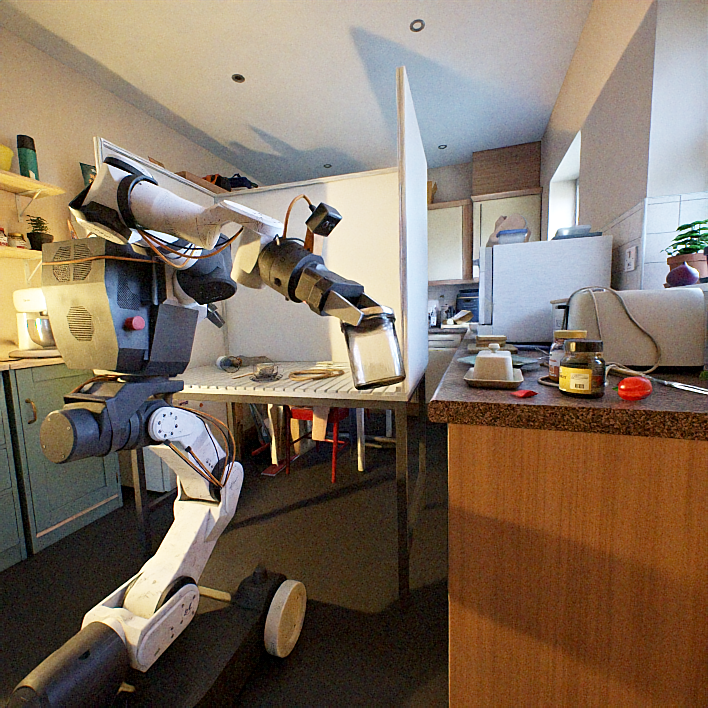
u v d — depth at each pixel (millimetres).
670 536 533
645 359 816
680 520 526
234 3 1787
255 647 1050
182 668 918
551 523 585
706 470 510
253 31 1964
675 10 1166
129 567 1550
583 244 1447
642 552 547
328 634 1194
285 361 2116
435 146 3381
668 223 1227
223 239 889
